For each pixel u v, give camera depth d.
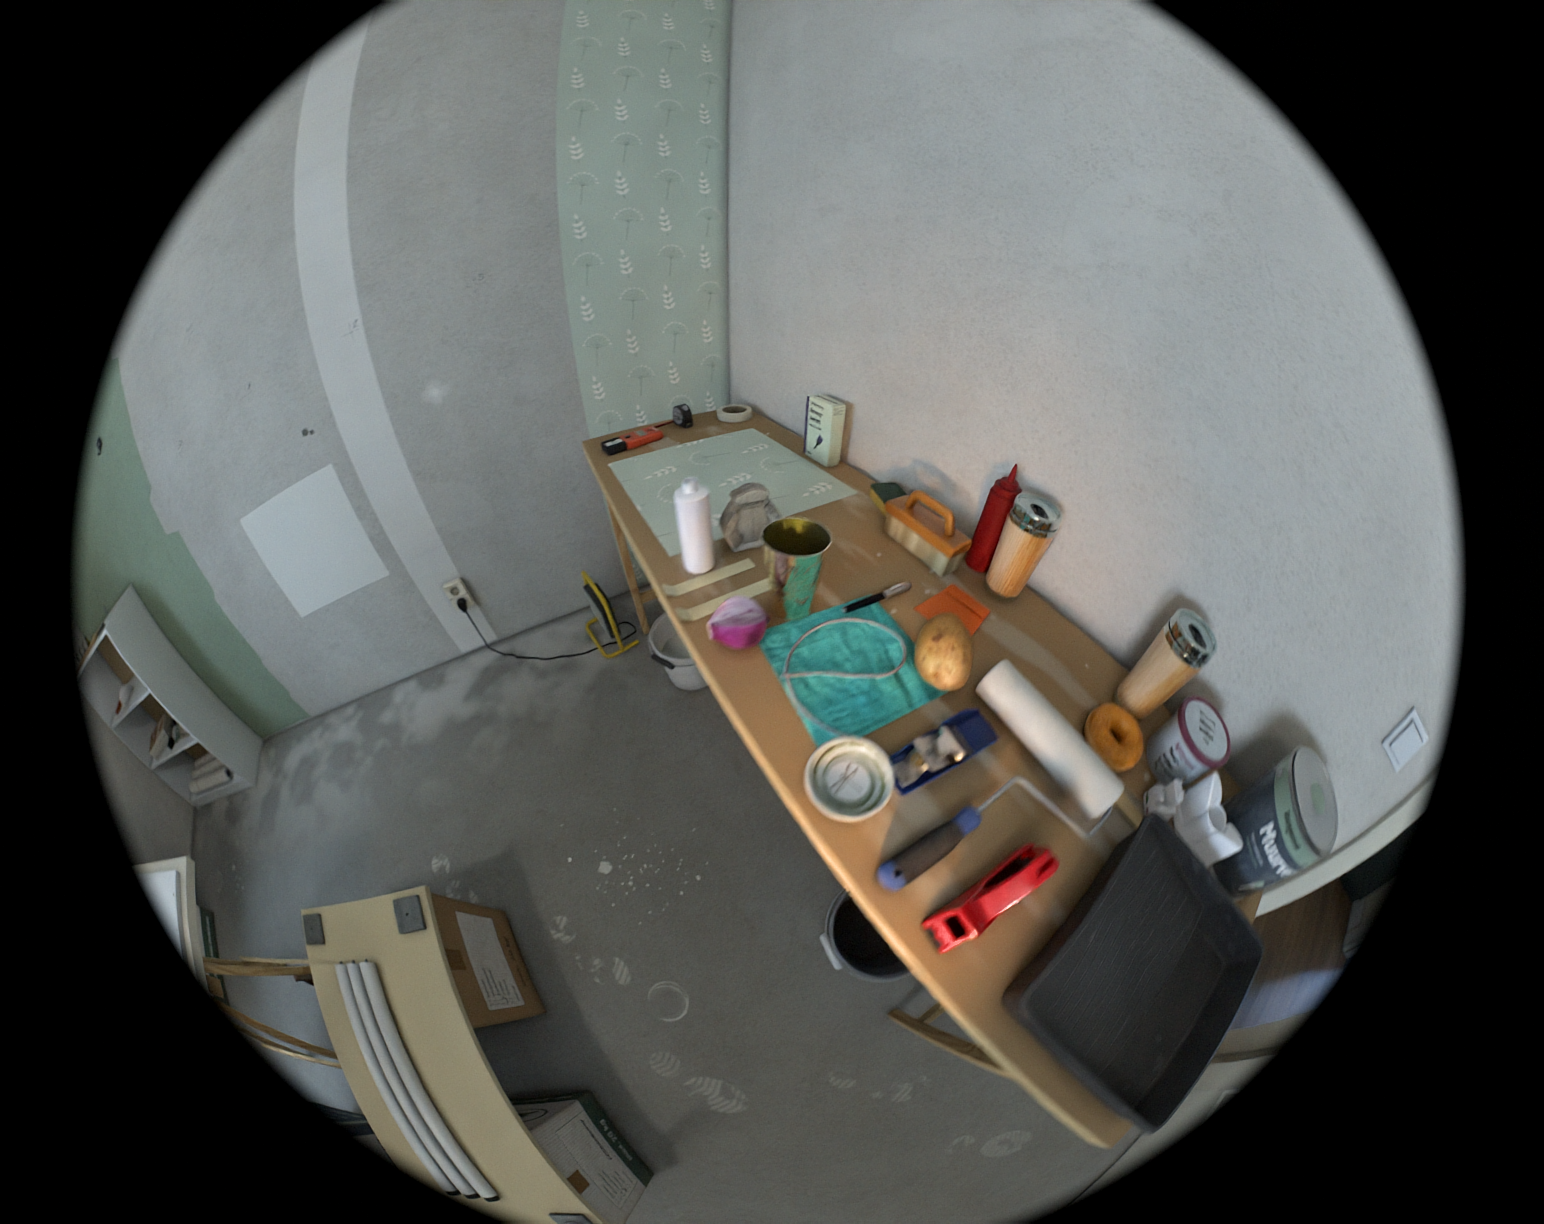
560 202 0.709
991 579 0.612
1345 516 0.129
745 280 1.048
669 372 1.239
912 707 0.471
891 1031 0.548
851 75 0.389
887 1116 0.340
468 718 1.182
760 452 1.015
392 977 0.296
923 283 0.594
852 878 0.322
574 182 0.686
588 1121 0.259
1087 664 0.510
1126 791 0.348
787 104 0.550
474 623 1.356
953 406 0.669
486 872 0.800
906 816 0.369
